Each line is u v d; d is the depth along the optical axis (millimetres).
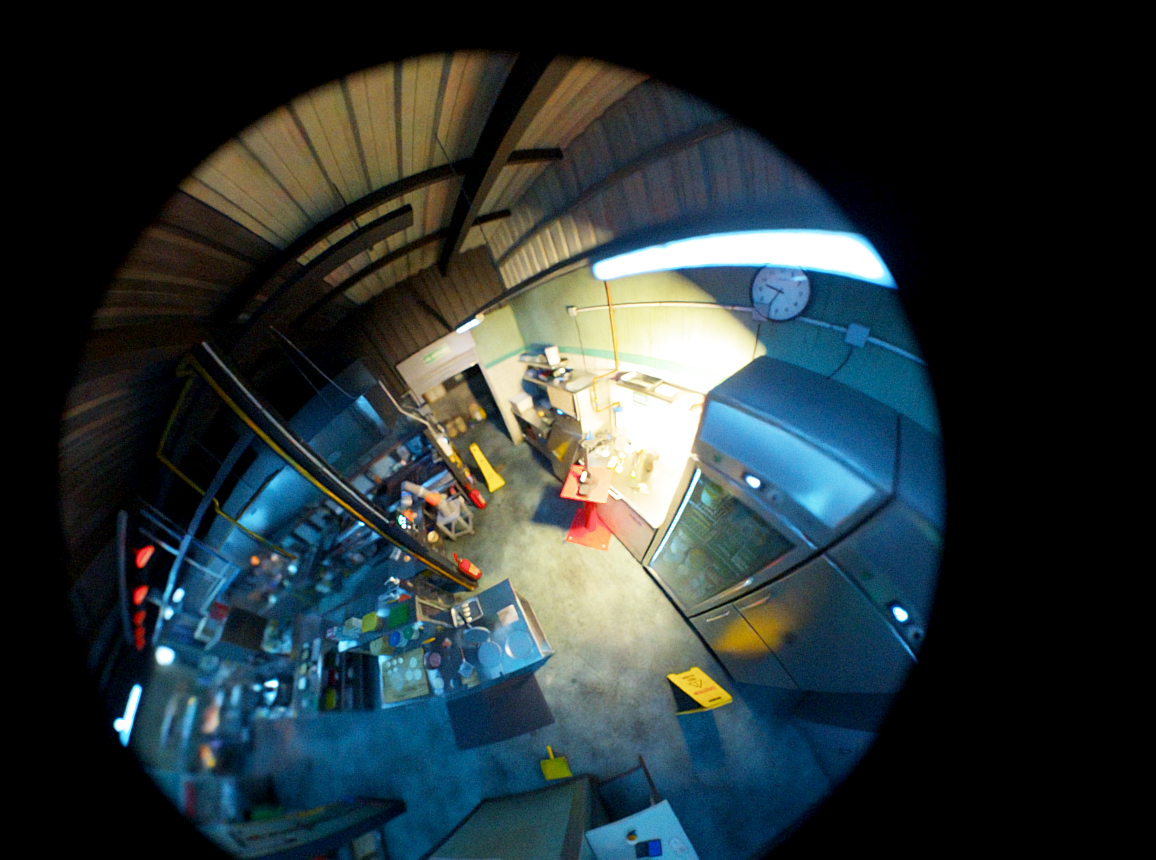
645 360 1346
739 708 741
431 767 1269
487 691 1719
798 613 392
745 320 535
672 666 1249
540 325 2324
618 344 1491
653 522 1412
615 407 1992
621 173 402
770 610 545
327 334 1938
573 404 1959
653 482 1618
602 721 1202
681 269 642
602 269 399
